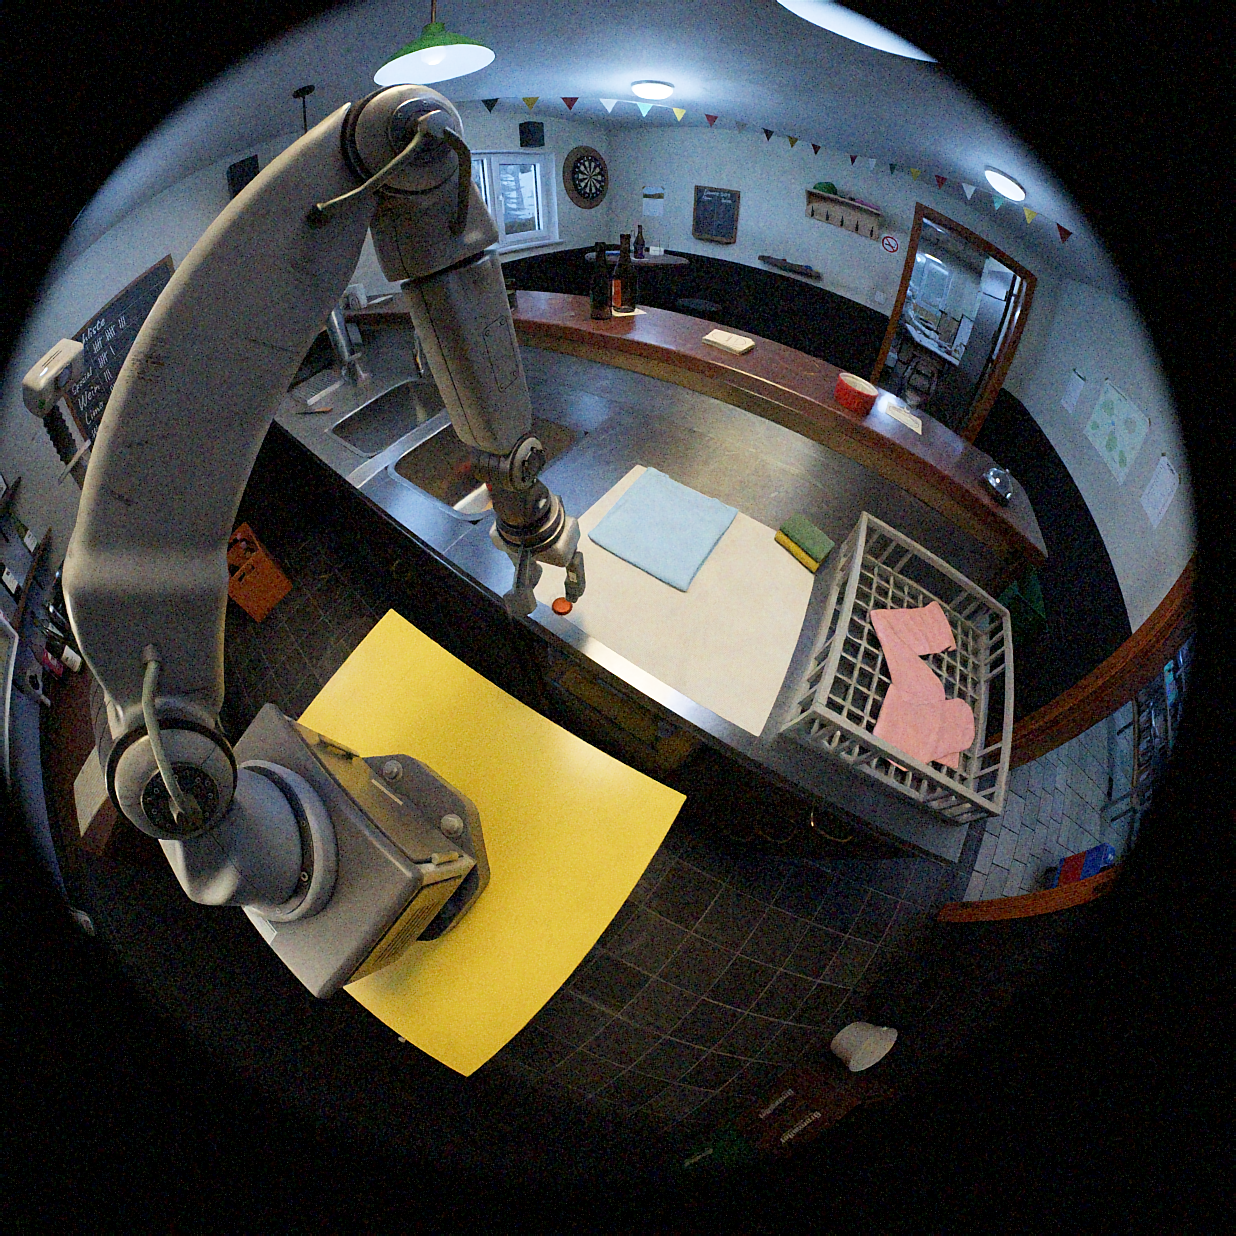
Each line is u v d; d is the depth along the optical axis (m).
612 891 0.320
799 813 0.517
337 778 0.228
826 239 1.741
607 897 0.316
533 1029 0.607
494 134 1.316
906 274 1.497
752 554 0.618
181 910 0.261
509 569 0.613
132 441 0.053
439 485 0.974
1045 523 1.024
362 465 0.820
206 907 0.360
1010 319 1.067
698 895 0.925
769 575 0.591
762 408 0.701
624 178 2.200
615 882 0.327
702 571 0.600
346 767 0.270
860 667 0.472
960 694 0.423
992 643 0.422
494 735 0.435
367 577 1.747
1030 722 0.750
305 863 0.148
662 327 0.785
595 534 0.632
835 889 0.845
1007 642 0.371
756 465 0.768
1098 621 0.466
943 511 0.541
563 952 0.274
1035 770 0.807
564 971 0.259
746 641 0.522
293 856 0.141
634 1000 0.688
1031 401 1.189
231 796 0.110
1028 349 1.034
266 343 0.087
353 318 1.297
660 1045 0.543
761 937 0.789
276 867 0.124
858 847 0.472
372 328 1.345
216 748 0.100
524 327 0.869
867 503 0.664
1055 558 0.889
